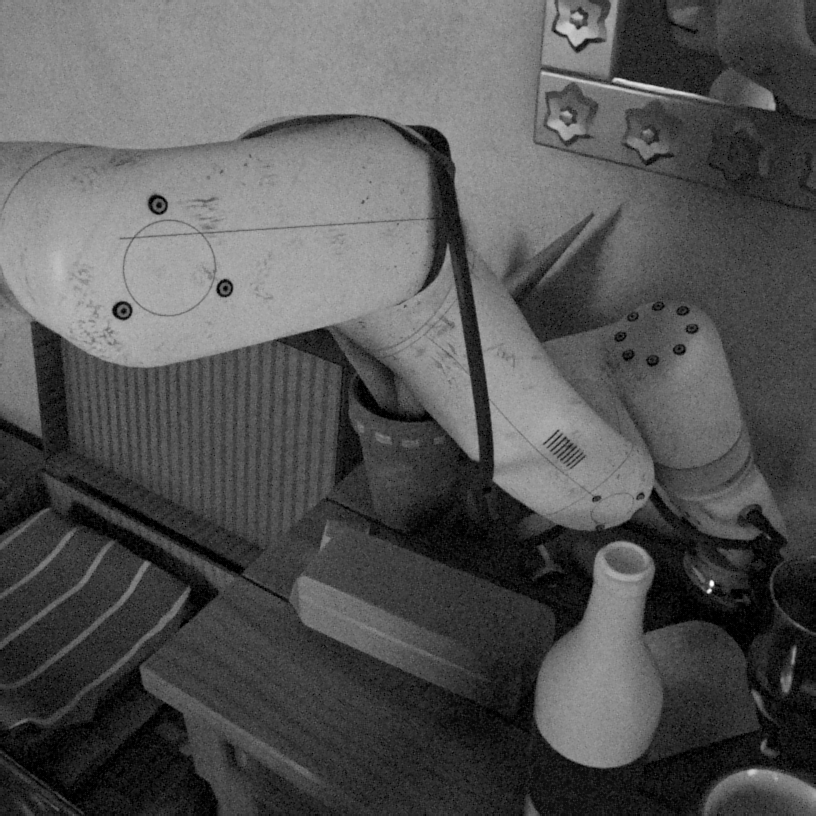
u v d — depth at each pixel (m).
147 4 1.034
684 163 0.771
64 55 1.149
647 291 0.872
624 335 0.648
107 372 1.378
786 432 0.866
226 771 0.918
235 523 1.345
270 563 0.954
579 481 0.586
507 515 1.009
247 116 1.035
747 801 0.736
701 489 0.706
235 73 1.014
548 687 0.627
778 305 0.809
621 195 0.838
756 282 0.810
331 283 0.415
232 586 0.930
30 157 0.422
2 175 0.426
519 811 0.749
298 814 0.849
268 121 0.491
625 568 0.566
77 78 1.157
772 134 0.722
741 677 0.812
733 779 0.726
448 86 0.879
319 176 0.401
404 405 0.880
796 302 0.799
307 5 0.920
